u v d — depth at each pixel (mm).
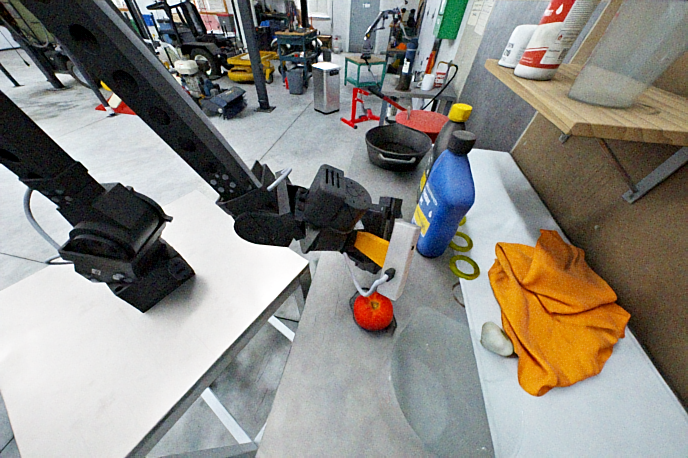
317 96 3360
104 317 364
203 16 7370
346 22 6914
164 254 375
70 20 140
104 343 337
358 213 257
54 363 318
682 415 301
